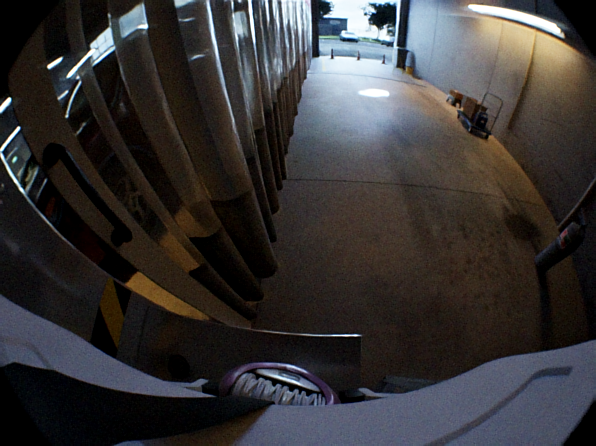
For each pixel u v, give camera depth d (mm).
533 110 1406
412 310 1073
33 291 58
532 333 760
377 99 3073
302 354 217
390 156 1967
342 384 192
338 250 1347
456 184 1721
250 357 215
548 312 797
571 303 716
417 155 1997
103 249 973
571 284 831
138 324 218
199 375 195
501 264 1168
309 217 1518
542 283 973
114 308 177
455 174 1818
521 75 1341
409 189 1671
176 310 1106
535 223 1379
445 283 1149
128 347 185
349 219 1495
